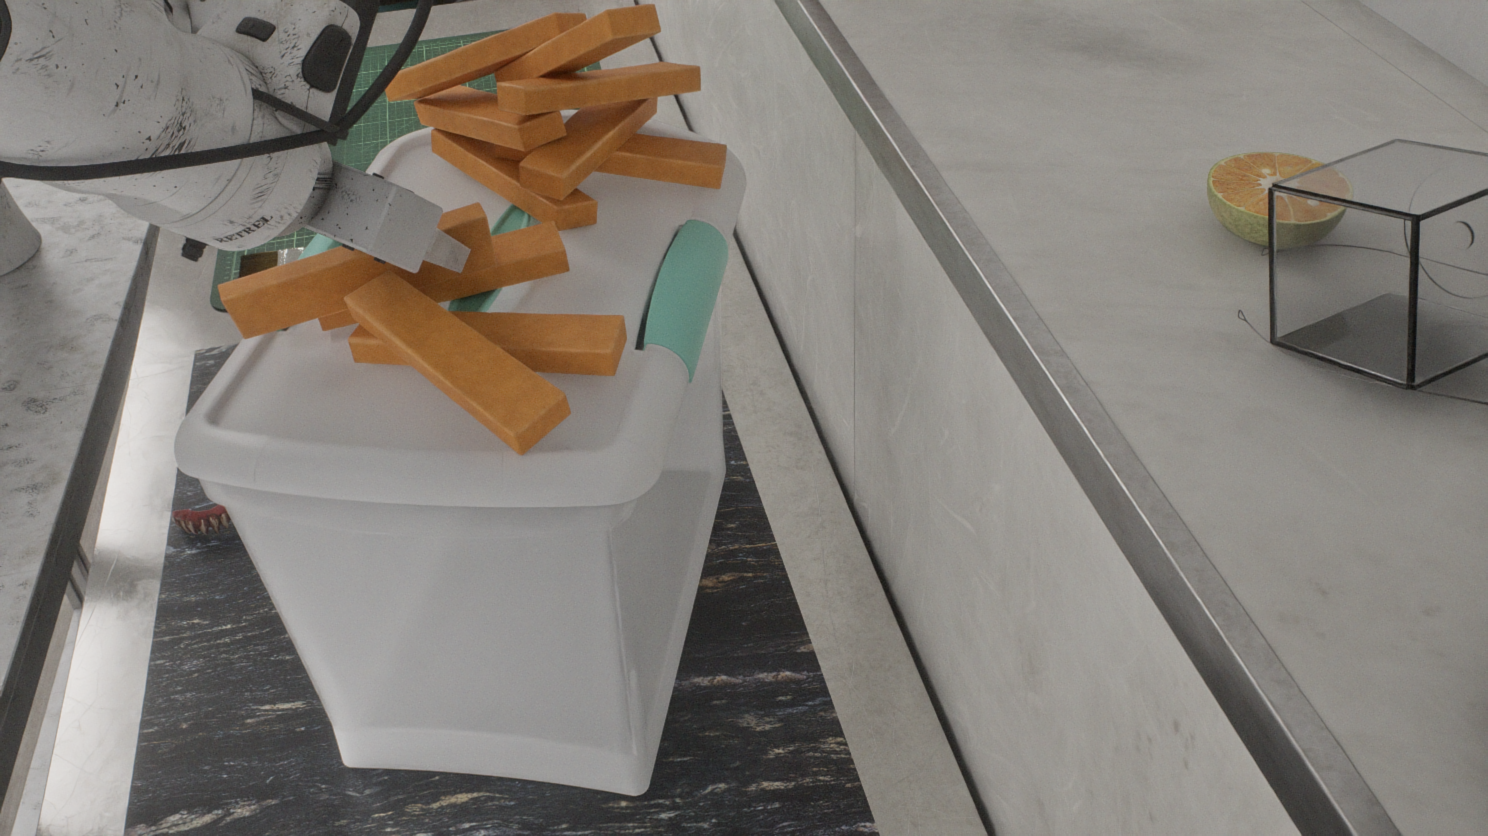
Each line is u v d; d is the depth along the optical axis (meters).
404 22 1.908
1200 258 0.692
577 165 0.848
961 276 0.718
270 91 0.624
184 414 1.239
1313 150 0.772
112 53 0.540
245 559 1.088
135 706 0.977
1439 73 0.838
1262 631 0.501
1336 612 0.506
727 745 0.926
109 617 1.046
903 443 0.927
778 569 1.052
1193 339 0.640
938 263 0.780
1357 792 0.445
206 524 1.099
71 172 0.549
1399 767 0.453
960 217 0.731
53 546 1.240
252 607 1.046
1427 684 0.479
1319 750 0.458
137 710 0.974
